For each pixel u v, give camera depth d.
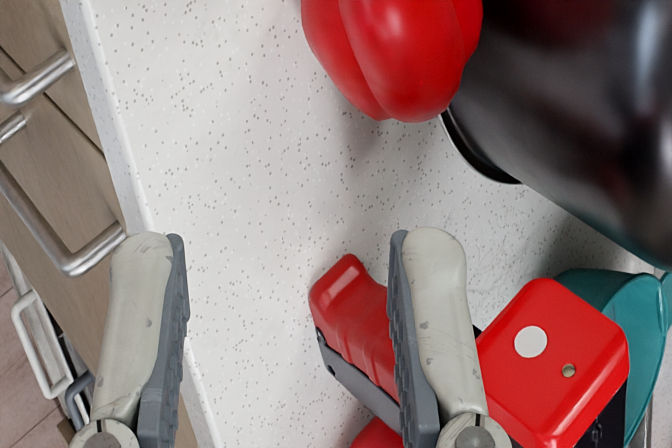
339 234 0.510
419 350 0.156
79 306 0.765
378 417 0.500
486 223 0.589
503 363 0.370
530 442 0.351
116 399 0.148
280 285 0.494
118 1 0.387
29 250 0.874
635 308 0.672
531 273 0.638
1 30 0.598
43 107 0.581
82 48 0.401
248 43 0.436
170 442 0.155
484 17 0.470
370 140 0.504
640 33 0.400
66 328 0.877
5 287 1.377
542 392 0.356
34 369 1.205
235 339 0.485
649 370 0.681
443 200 0.556
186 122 0.427
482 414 0.148
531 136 0.477
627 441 0.680
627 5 0.402
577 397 0.351
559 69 0.439
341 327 0.491
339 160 0.494
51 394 1.232
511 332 0.378
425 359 0.154
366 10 0.389
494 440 0.144
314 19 0.414
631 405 0.686
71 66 0.484
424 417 0.148
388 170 0.519
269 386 0.511
